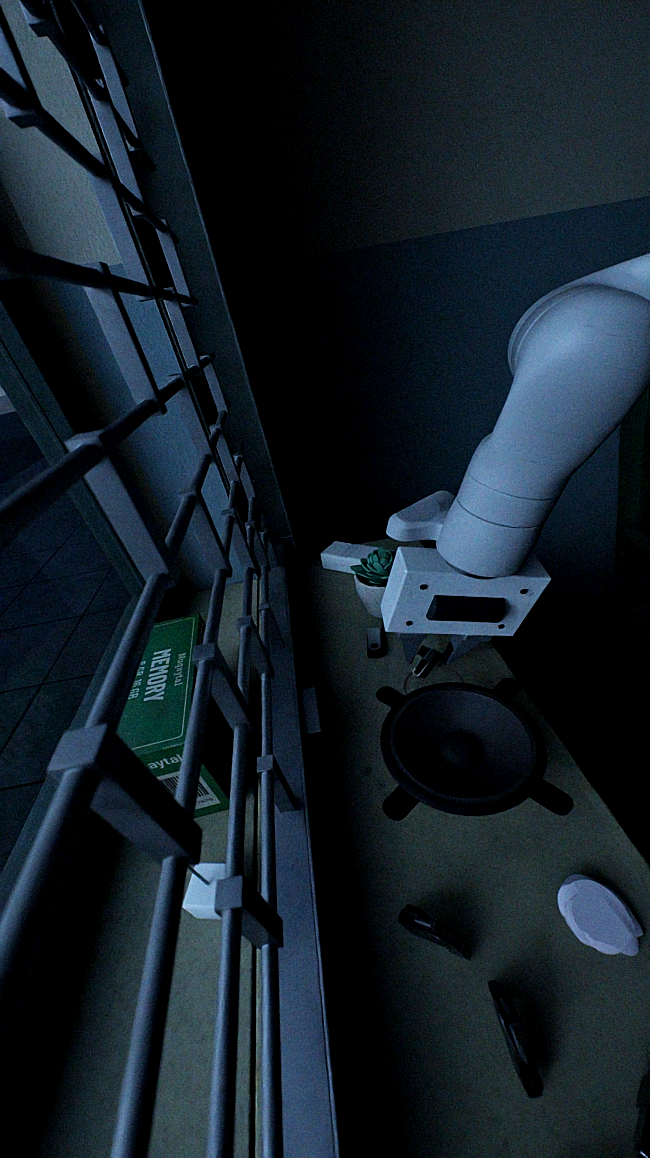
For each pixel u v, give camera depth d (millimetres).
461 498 329
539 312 245
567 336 217
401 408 881
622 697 1053
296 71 588
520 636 1282
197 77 579
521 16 585
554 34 599
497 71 613
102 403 542
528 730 364
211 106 597
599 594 1286
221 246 689
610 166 693
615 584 1276
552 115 648
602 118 657
